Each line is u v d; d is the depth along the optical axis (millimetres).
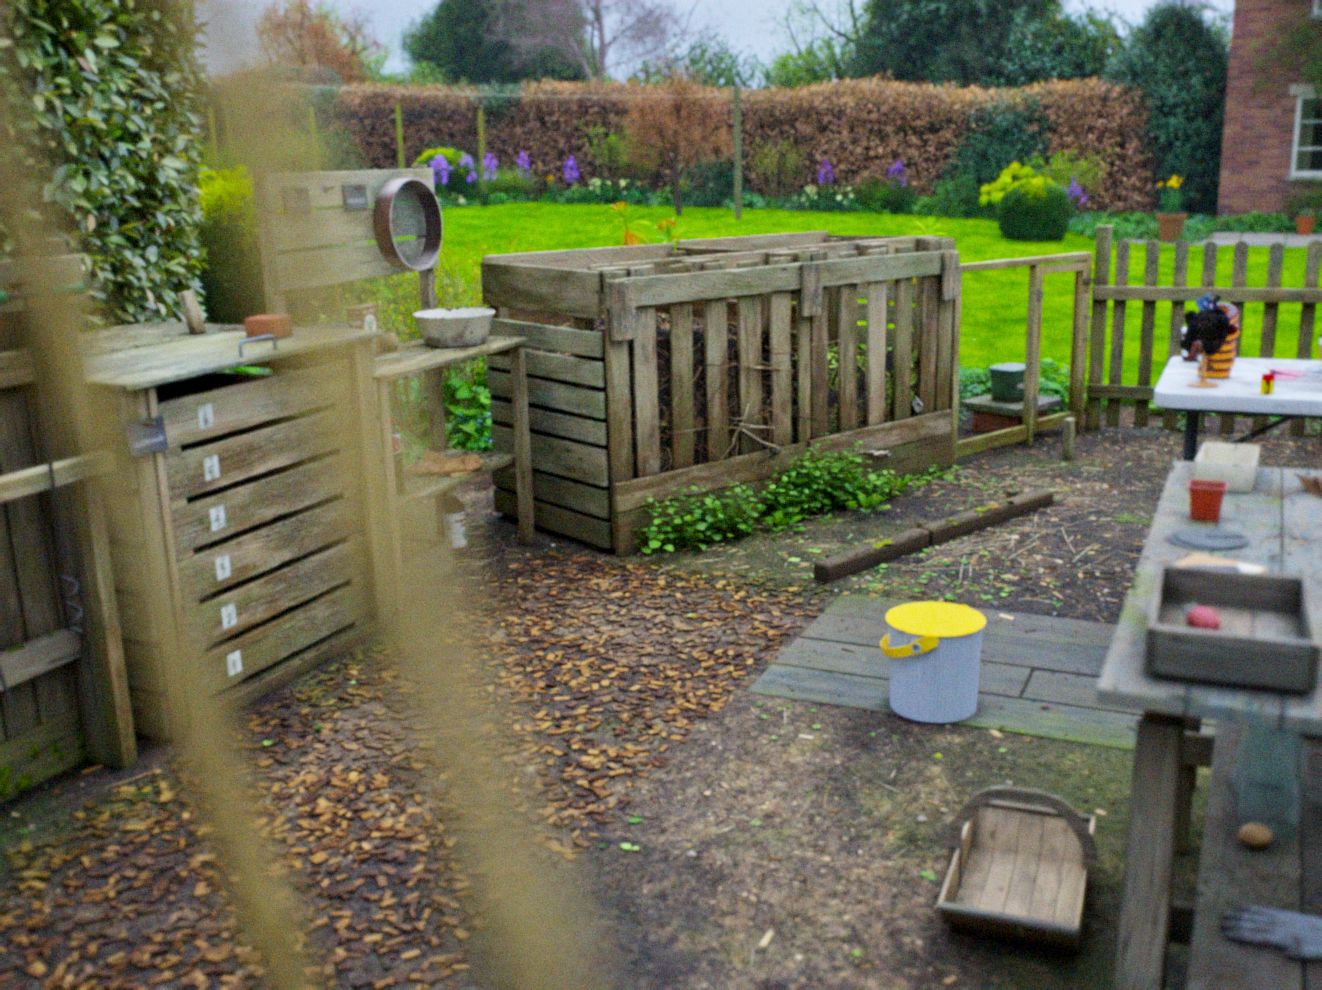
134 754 3355
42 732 3254
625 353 4863
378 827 3012
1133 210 21691
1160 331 10379
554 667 3944
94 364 224
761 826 2957
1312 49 19464
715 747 3362
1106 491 5747
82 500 3159
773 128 24032
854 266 5555
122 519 234
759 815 3005
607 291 4743
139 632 246
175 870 2859
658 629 4231
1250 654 1694
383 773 3273
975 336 10180
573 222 20288
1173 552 2300
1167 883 1865
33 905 2730
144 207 5359
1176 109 21002
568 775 3239
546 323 5579
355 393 145
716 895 2686
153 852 2927
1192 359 4133
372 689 3816
